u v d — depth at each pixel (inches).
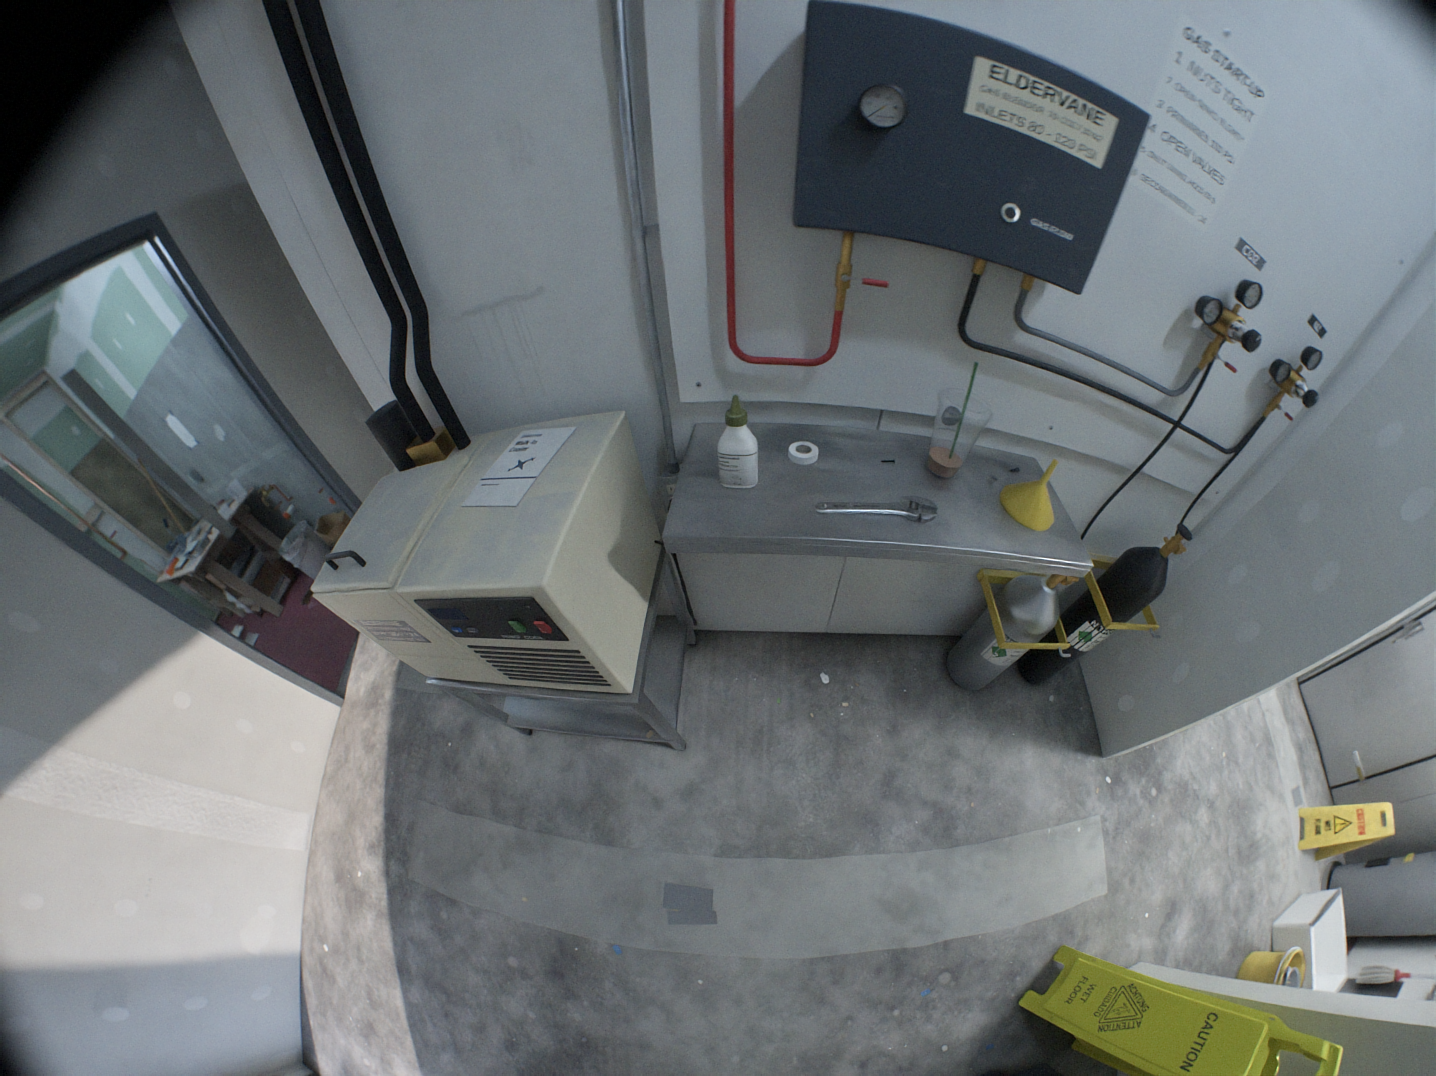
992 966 36.91
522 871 40.13
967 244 12.84
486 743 48.20
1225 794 46.60
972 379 20.18
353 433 42.99
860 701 55.43
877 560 44.83
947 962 37.69
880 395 25.72
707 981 36.03
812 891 42.72
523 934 35.74
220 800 17.45
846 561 45.10
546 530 18.92
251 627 51.27
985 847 45.47
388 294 11.95
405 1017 23.88
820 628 59.16
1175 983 24.09
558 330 19.83
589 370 23.25
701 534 22.68
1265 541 23.46
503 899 37.65
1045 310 17.54
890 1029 33.10
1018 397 24.25
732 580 48.36
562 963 34.71
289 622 53.78
